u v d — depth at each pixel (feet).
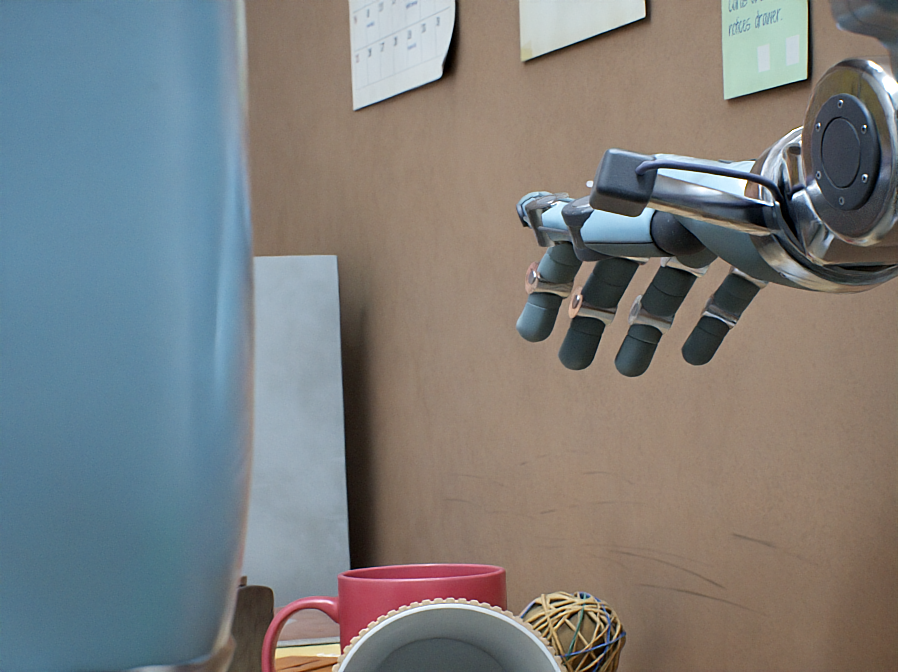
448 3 5.697
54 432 1.418
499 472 5.521
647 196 2.672
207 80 1.488
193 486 1.472
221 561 1.507
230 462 1.507
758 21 4.096
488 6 5.467
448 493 5.894
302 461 6.384
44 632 1.426
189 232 1.468
